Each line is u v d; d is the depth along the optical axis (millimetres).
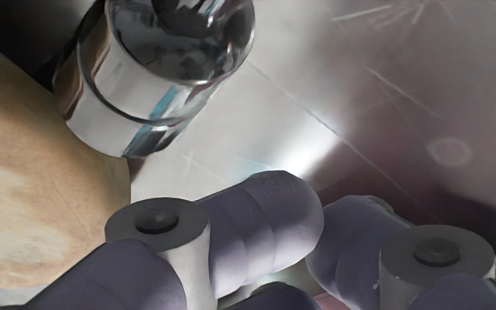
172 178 471
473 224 448
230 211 104
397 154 413
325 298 482
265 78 387
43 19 385
